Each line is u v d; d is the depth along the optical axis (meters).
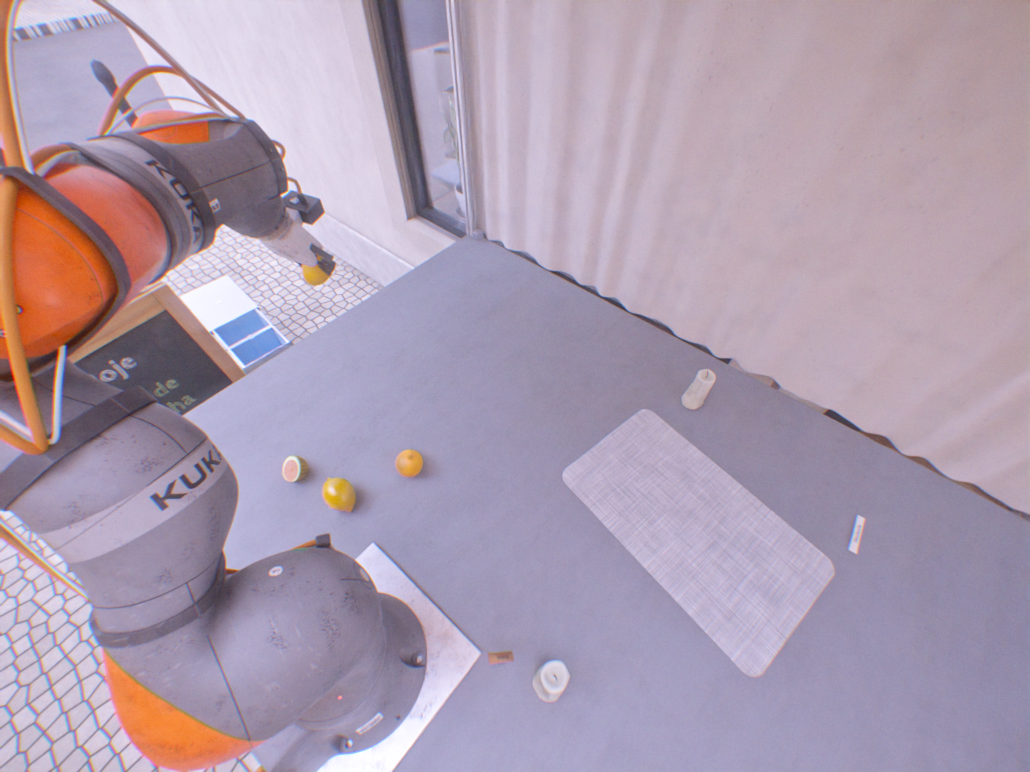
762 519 0.958
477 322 1.326
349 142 1.952
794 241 0.944
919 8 0.638
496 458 1.043
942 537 0.940
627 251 1.258
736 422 1.115
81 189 0.325
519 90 1.154
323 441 1.066
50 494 0.327
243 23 1.920
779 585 0.875
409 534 0.930
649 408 1.138
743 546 0.922
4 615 1.523
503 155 1.315
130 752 1.305
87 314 0.318
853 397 1.083
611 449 1.061
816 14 0.706
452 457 1.044
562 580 0.877
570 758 0.710
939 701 0.763
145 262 0.363
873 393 1.039
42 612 1.531
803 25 0.725
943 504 0.986
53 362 0.331
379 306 1.364
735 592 0.866
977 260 0.773
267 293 2.572
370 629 0.505
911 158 0.747
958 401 0.923
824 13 0.700
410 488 0.994
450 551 0.909
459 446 1.062
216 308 2.095
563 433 1.089
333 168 2.187
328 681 0.454
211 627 0.410
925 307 0.866
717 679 0.778
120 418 0.357
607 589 0.868
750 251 1.024
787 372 1.154
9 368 0.322
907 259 0.832
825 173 0.830
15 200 0.278
